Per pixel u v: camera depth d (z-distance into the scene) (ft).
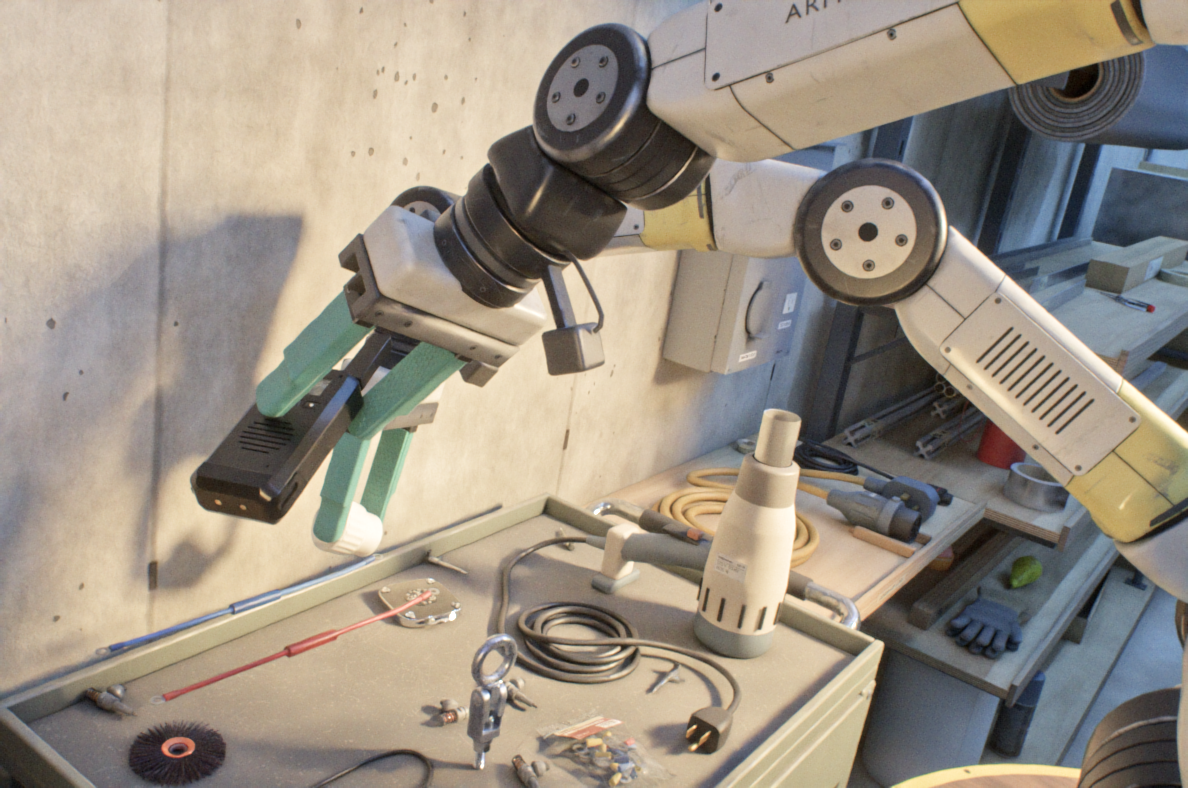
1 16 2.320
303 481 2.052
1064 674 9.036
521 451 4.436
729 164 2.587
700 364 4.992
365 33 3.117
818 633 3.706
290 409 2.138
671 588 3.890
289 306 3.211
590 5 3.888
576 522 4.262
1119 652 9.706
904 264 2.442
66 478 2.797
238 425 2.108
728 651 3.482
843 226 2.473
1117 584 10.969
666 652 3.470
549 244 1.841
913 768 7.052
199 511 3.184
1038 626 6.933
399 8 3.188
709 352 4.952
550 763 2.854
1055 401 2.394
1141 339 5.775
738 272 4.800
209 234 2.910
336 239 3.276
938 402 7.534
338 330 1.965
